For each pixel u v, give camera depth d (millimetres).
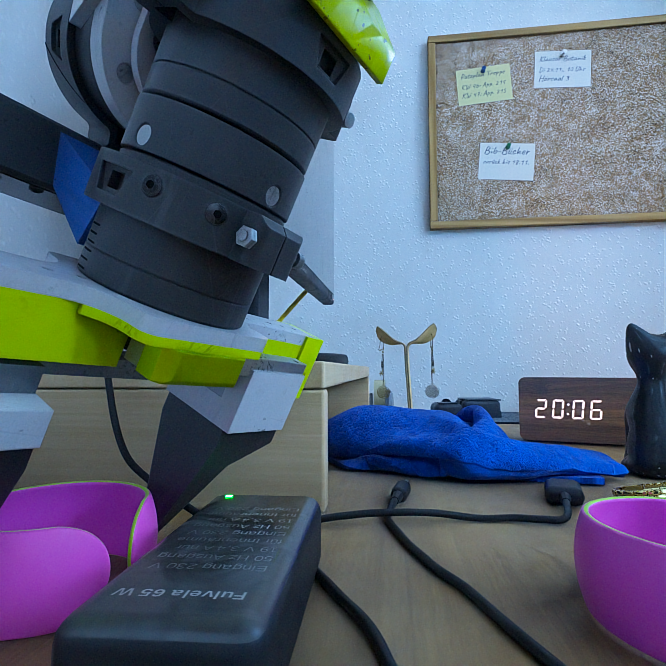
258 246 138
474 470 331
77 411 295
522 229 968
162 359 140
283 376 209
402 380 977
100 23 160
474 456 332
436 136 986
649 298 930
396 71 1023
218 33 133
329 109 156
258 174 143
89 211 176
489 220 960
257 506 183
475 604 168
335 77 146
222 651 97
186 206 133
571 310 946
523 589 179
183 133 135
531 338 952
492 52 989
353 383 778
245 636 98
